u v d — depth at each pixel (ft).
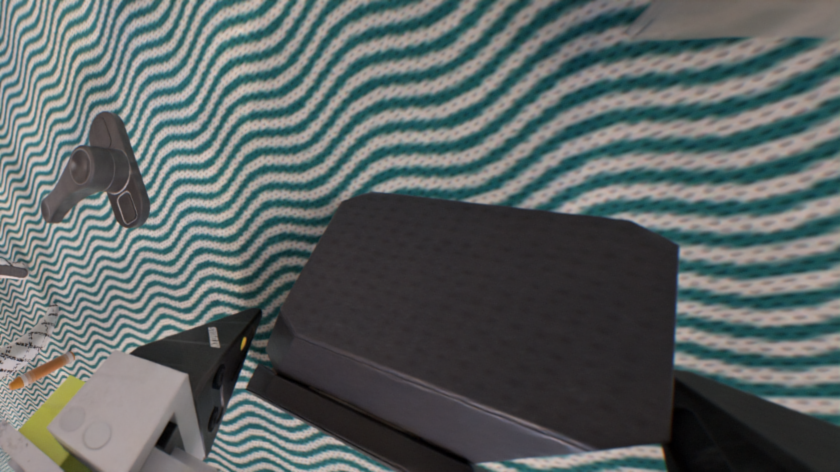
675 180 0.226
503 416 0.181
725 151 0.212
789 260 0.209
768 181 0.206
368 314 0.236
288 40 0.351
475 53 0.268
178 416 0.203
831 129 0.189
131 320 0.686
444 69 0.282
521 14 0.248
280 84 0.369
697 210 0.224
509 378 0.187
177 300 0.579
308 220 0.393
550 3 0.238
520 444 0.191
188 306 0.566
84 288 0.768
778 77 0.194
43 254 0.848
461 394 0.190
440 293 0.227
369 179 0.341
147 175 0.537
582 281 0.203
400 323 0.225
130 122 0.527
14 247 0.949
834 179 0.193
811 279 0.206
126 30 0.480
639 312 0.184
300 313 0.254
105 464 0.167
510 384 0.185
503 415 0.181
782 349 0.219
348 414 0.282
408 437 0.258
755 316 0.222
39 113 0.678
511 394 0.183
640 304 0.186
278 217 0.416
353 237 0.278
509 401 0.181
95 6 0.503
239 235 0.460
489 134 0.277
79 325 0.837
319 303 0.254
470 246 0.240
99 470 0.173
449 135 0.293
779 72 0.194
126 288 0.664
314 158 0.369
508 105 0.265
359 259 0.264
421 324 0.220
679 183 0.226
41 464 0.194
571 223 0.225
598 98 0.237
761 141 0.203
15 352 0.642
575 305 0.197
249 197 0.433
